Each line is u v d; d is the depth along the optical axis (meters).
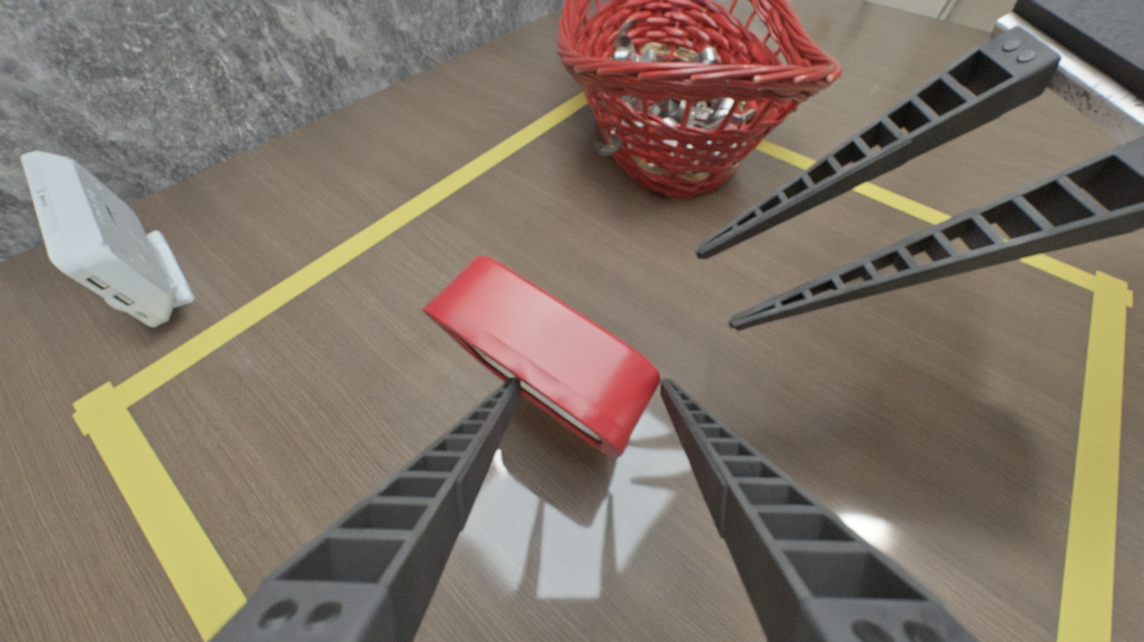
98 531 0.260
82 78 0.364
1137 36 0.121
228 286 0.373
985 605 0.246
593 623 0.238
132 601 0.240
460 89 0.580
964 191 0.469
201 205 0.434
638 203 0.448
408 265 0.391
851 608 0.060
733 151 0.385
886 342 0.351
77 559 0.251
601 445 0.215
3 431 0.295
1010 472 0.290
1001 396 0.324
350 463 0.286
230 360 0.330
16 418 0.300
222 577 0.247
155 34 0.383
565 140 0.513
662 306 0.369
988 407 0.318
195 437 0.295
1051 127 0.549
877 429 0.307
